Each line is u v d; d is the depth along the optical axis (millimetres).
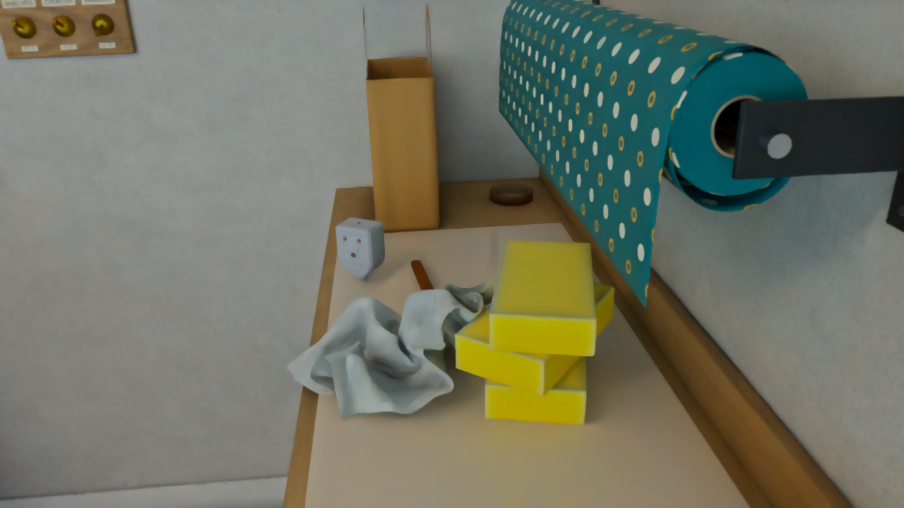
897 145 453
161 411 1743
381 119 1216
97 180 1499
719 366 743
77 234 1541
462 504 660
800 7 590
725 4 720
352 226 1068
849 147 450
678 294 891
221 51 1424
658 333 910
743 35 688
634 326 962
